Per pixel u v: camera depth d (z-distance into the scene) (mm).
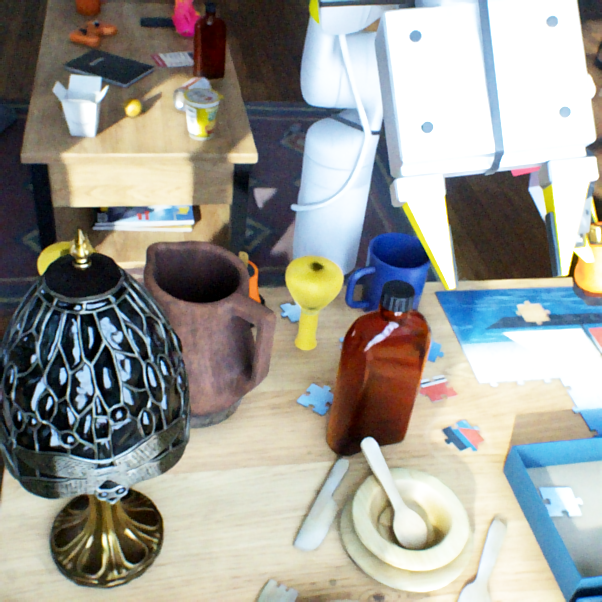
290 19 3988
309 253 1094
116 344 549
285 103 3216
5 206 2448
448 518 774
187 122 2002
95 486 585
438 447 886
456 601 740
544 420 936
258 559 753
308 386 940
